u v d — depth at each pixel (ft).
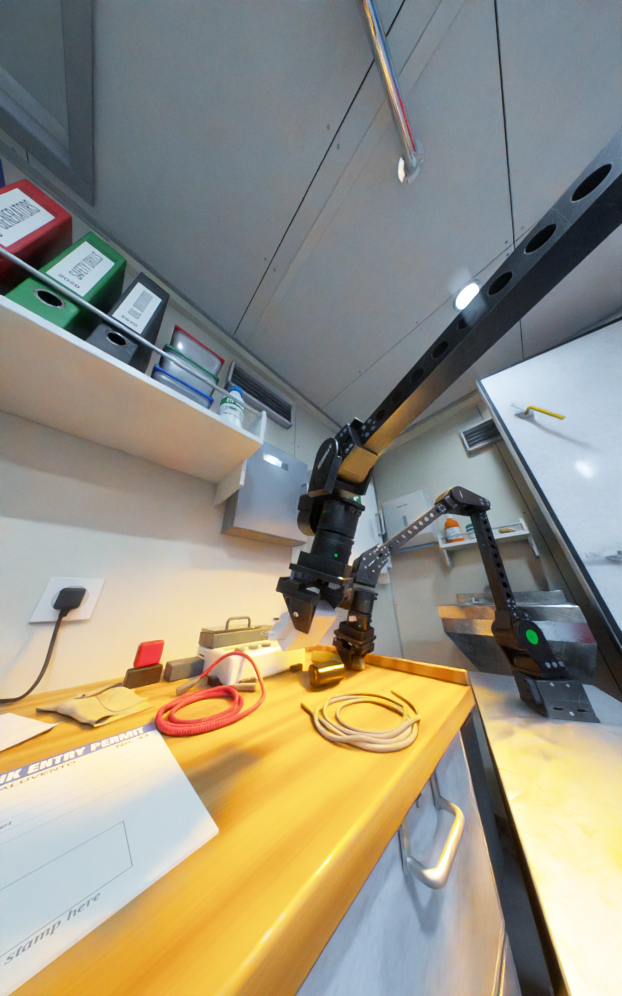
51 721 0.951
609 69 1.783
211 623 2.025
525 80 1.814
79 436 1.758
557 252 0.489
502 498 3.706
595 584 2.200
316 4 1.568
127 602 1.664
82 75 1.744
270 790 0.579
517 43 1.692
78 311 1.244
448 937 0.687
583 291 3.092
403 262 2.783
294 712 0.979
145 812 0.520
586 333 3.034
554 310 3.292
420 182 2.249
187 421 1.637
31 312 1.048
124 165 2.127
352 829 0.478
